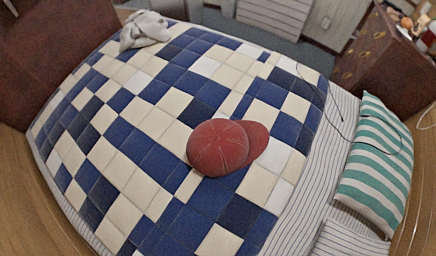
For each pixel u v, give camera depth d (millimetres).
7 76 400
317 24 1339
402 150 406
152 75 660
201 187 461
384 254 282
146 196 464
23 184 366
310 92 593
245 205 437
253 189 456
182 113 580
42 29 479
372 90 664
